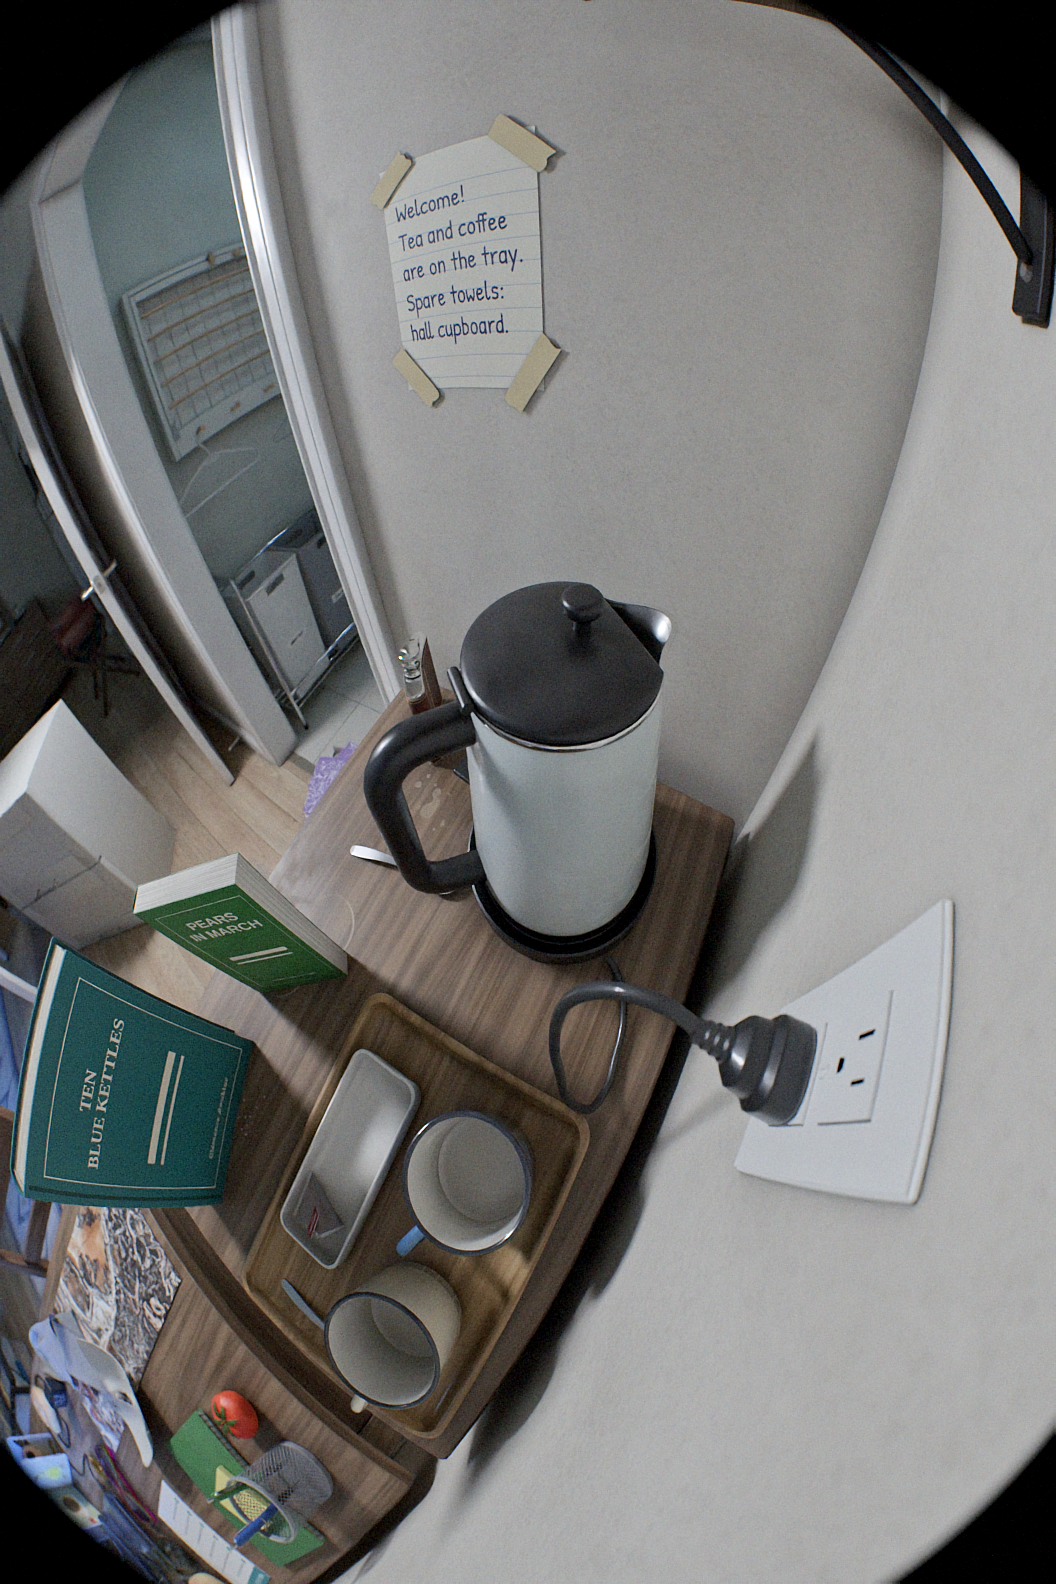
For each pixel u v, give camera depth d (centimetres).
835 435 16.8
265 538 140.4
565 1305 26.5
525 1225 26.4
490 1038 34.2
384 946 38.6
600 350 21.0
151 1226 27.1
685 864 39.9
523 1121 30.4
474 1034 34.5
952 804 8.7
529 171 11.8
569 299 18.9
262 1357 22.3
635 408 23.1
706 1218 14.7
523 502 33.5
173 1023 24.6
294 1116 31.3
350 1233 24.4
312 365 28.8
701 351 17.9
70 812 87.3
